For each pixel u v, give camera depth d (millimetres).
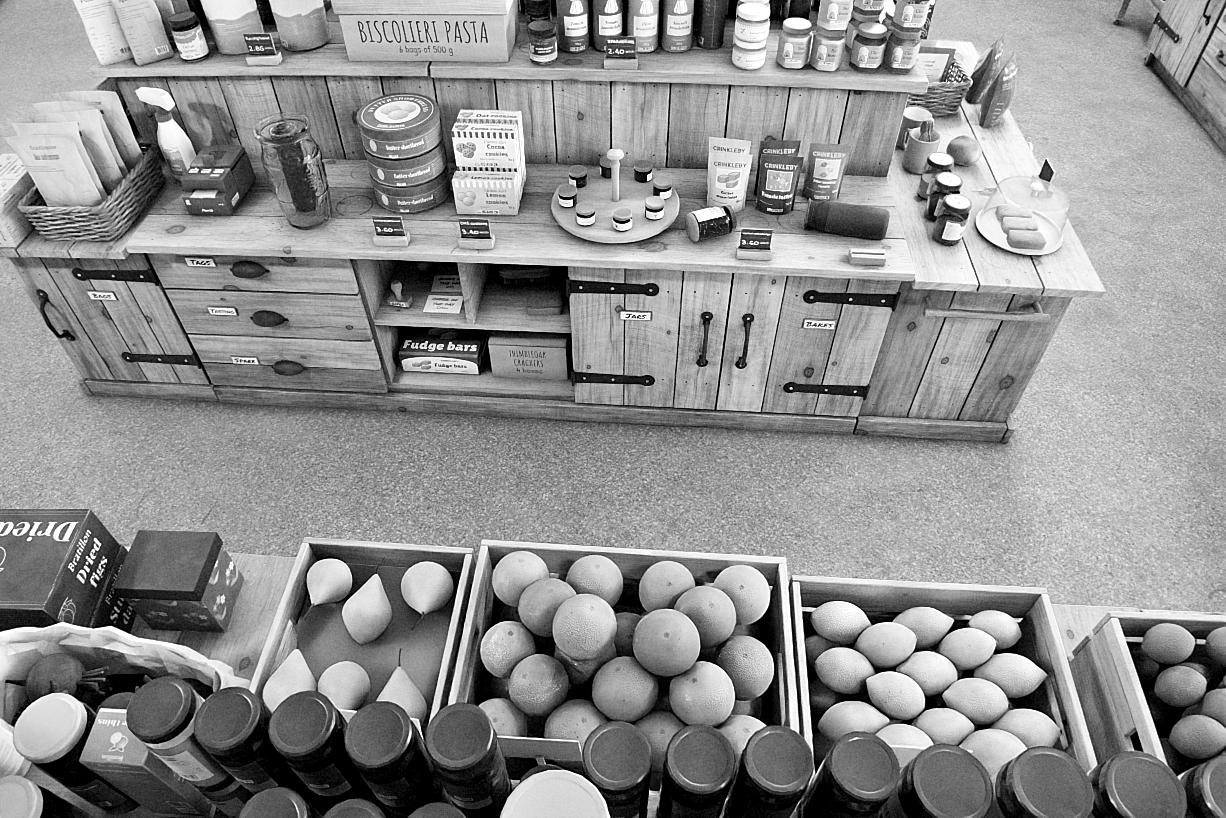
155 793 752
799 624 1089
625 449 2327
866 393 2210
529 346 2287
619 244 1909
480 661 1113
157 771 712
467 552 1148
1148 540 2094
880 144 2037
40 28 4487
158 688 656
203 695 1075
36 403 2475
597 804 514
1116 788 622
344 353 2266
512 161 1950
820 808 649
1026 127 3544
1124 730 1001
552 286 2278
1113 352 2574
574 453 2319
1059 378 2498
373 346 2242
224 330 2235
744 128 2036
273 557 1366
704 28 1958
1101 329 2648
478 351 2353
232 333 2241
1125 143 3459
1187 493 2194
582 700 947
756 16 1817
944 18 4347
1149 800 615
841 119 1997
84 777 734
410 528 2153
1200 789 620
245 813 590
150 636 1267
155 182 2111
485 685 1140
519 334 2309
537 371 2356
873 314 2014
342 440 2361
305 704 648
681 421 2364
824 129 2021
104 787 761
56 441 2369
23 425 2414
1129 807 612
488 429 2383
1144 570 2034
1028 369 2138
